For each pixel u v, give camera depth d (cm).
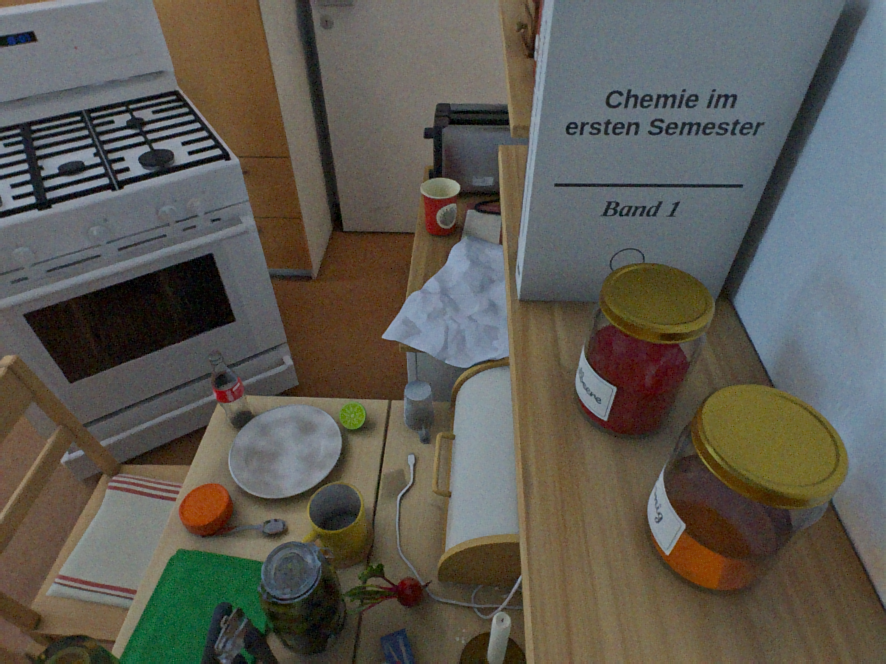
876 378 32.7
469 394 98.9
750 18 34.7
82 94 175.2
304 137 234.7
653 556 33.8
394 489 99.5
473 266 120.0
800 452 26.5
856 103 35.1
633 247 46.5
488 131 132.6
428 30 219.3
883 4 33.0
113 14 165.6
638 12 34.7
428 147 252.4
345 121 246.4
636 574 33.0
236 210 156.2
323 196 268.6
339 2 208.5
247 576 85.5
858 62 35.0
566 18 35.1
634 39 35.7
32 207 130.7
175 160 152.9
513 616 81.5
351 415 105.1
